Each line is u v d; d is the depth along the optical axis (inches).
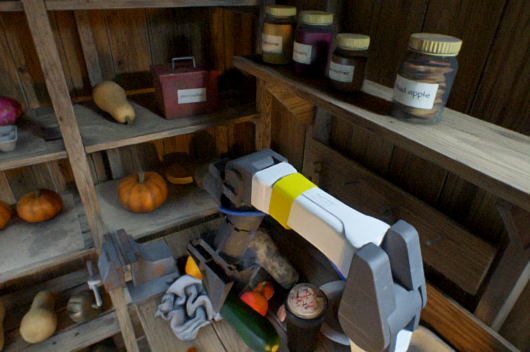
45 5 28.55
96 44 46.93
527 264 23.45
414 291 16.12
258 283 35.86
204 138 62.38
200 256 22.81
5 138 34.27
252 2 37.58
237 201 20.27
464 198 28.71
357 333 15.72
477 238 25.39
